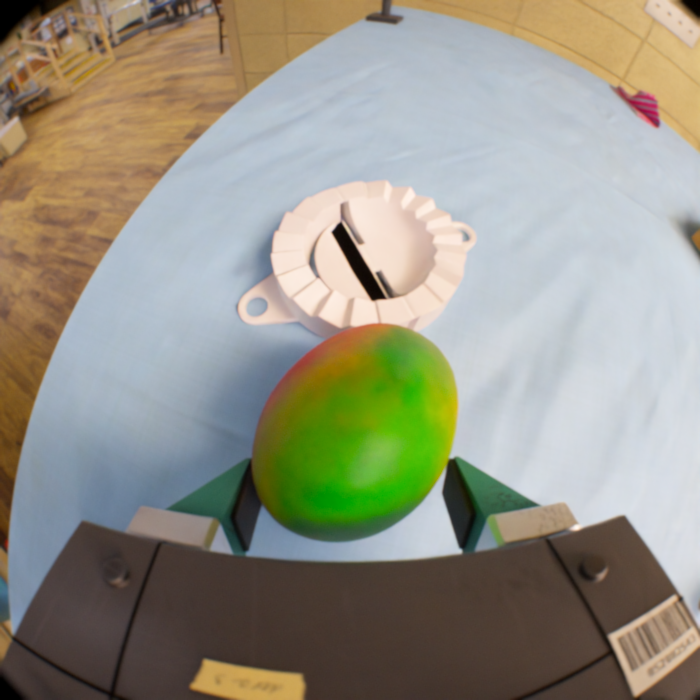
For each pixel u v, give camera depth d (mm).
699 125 461
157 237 183
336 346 92
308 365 87
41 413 139
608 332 180
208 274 175
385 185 173
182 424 147
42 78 1620
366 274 169
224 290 172
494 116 257
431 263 163
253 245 183
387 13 364
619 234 215
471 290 181
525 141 246
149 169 1326
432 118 243
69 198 1270
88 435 139
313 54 294
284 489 68
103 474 133
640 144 309
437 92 265
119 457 138
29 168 1441
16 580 95
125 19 3331
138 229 185
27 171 1428
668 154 330
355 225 179
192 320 165
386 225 180
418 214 170
